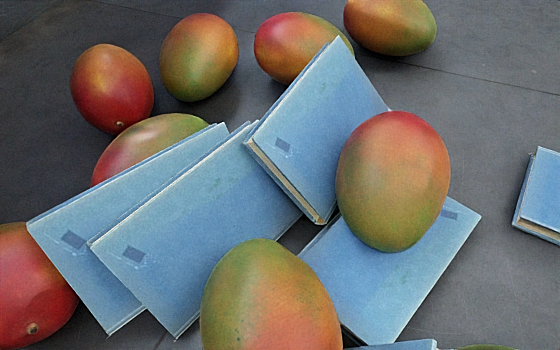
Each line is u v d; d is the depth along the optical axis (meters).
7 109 0.562
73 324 0.363
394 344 0.265
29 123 0.541
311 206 0.373
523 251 0.391
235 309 0.270
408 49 0.549
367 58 0.604
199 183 0.338
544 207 0.398
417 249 0.374
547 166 0.431
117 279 0.324
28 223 0.296
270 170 0.366
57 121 0.541
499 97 0.536
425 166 0.326
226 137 0.370
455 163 0.466
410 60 0.597
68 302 0.317
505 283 0.371
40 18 0.723
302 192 0.365
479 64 0.584
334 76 0.417
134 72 0.451
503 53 0.599
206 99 0.558
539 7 0.679
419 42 0.536
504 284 0.370
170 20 0.700
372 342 0.323
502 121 0.507
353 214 0.336
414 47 0.544
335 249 0.378
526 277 0.374
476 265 0.383
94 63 0.430
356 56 0.609
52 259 0.293
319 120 0.393
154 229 0.318
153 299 0.323
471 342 0.339
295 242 0.408
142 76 0.462
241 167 0.363
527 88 0.546
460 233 0.383
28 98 0.576
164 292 0.329
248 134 0.357
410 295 0.346
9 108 0.563
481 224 0.412
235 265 0.297
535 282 0.370
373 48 0.569
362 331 0.328
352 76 0.437
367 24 0.538
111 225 0.313
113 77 0.430
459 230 0.385
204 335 0.282
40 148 0.509
